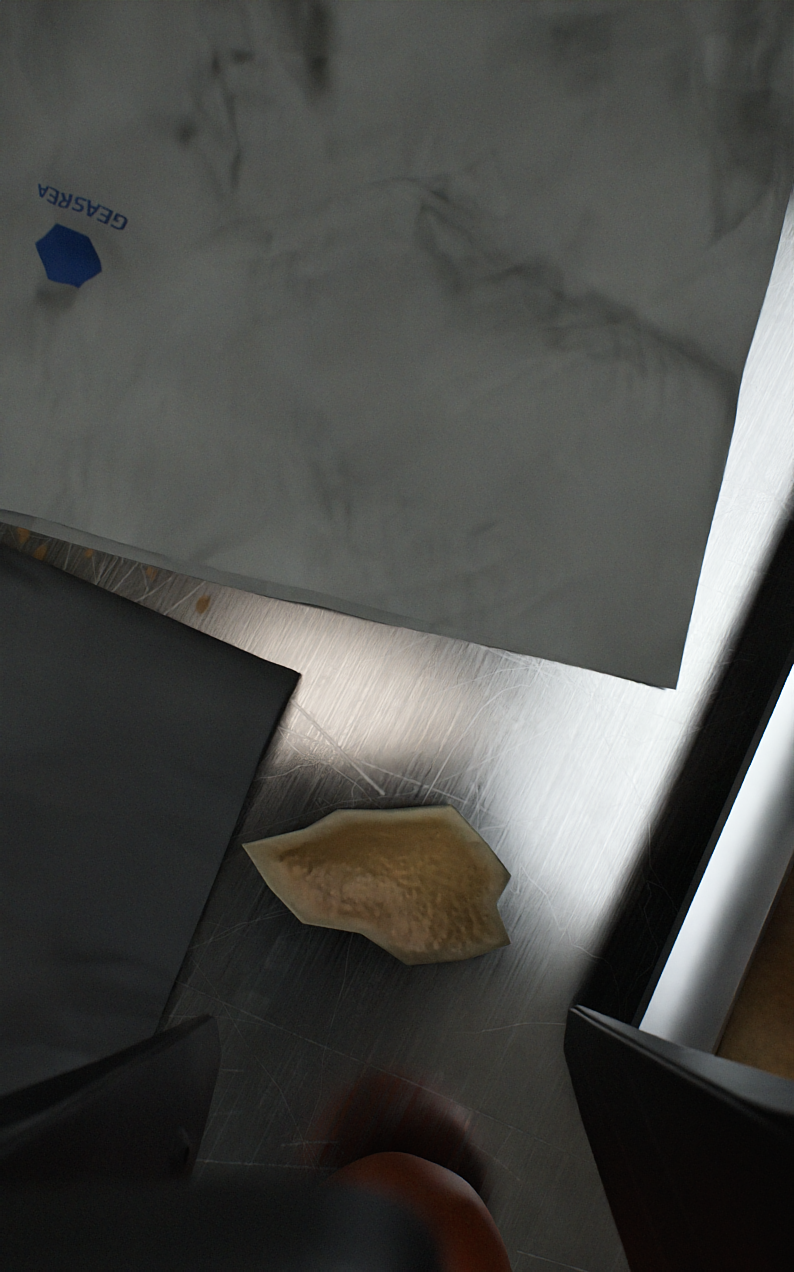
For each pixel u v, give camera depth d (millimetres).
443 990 171
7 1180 64
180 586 179
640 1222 98
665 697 178
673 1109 85
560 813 175
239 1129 167
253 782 175
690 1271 84
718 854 153
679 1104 84
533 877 174
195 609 178
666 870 174
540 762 176
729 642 180
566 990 171
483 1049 170
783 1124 65
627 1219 103
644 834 175
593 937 173
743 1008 155
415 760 176
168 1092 103
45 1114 72
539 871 174
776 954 155
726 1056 154
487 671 178
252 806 174
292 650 178
